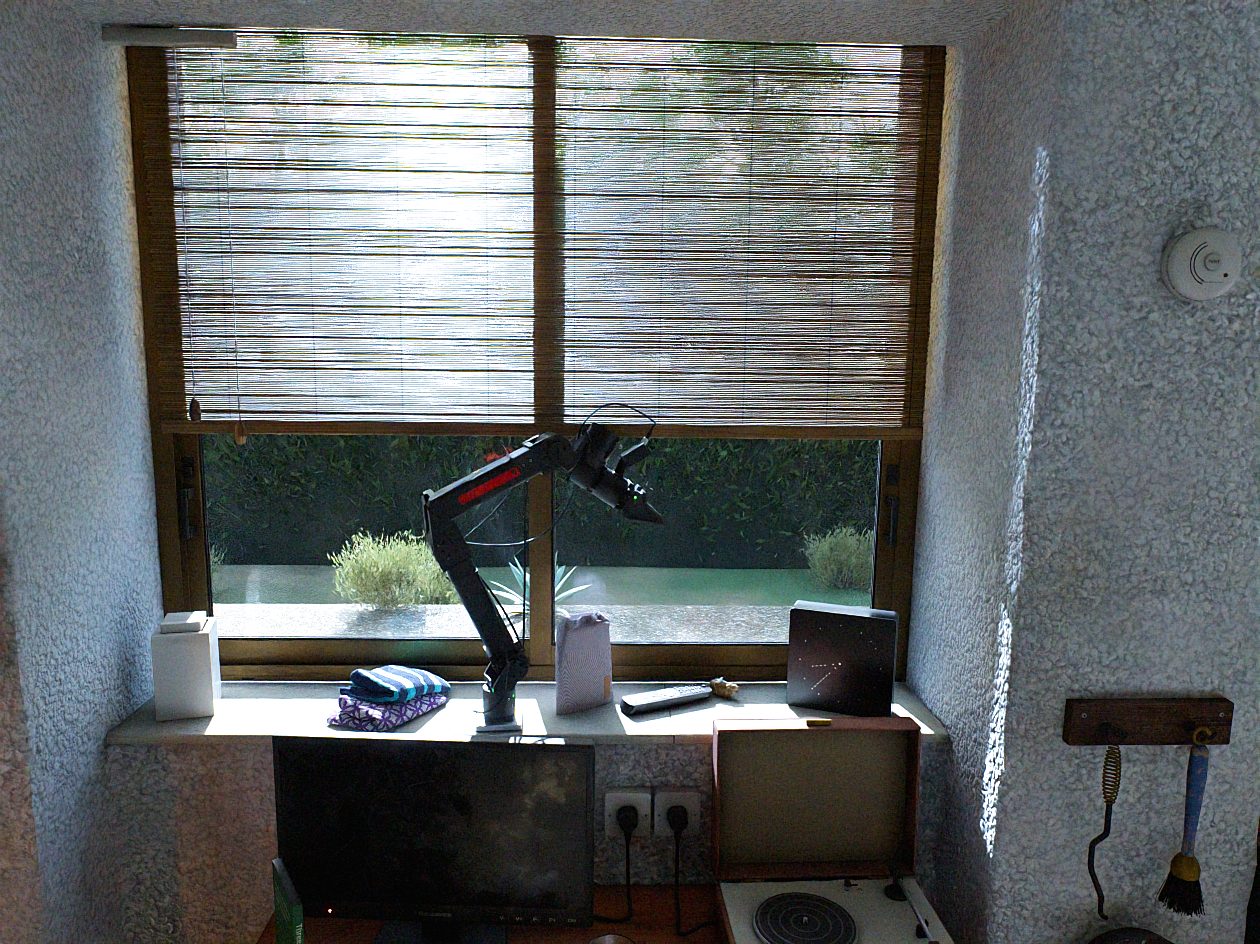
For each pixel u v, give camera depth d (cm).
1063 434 137.5
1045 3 133.6
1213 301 135.2
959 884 162.5
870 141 167.7
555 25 154.9
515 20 152.7
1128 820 148.0
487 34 162.5
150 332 175.2
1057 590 141.4
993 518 150.5
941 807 171.2
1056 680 143.6
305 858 147.8
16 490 136.7
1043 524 139.7
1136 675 143.9
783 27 154.7
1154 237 133.4
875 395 175.1
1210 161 132.0
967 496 161.2
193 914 170.4
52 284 145.5
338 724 166.6
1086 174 131.6
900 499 185.3
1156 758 146.3
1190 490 139.6
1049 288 134.0
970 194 160.7
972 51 160.2
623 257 169.5
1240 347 136.4
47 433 144.5
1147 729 142.9
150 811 166.9
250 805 167.2
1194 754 140.0
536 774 144.0
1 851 142.3
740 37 160.1
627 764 168.7
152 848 168.1
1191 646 143.5
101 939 161.5
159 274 167.2
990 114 152.4
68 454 150.3
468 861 146.8
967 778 159.5
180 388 170.7
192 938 171.2
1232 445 138.7
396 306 169.6
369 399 172.0
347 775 145.3
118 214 165.5
